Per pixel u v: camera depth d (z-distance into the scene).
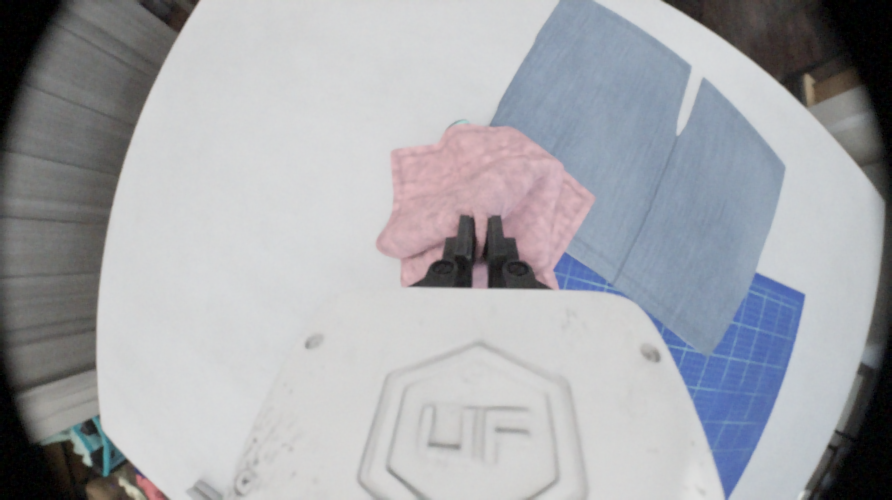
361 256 0.294
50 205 0.318
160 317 0.316
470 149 0.239
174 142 0.317
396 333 0.062
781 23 0.928
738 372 0.258
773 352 0.253
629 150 0.274
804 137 0.251
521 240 0.249
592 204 0.275
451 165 0.267
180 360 0.312
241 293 0.304
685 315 0.264
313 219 0.298
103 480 1.241
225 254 0.306
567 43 0.279
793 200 0.254
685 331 0.264
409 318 0.066
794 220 0.254
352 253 0.295
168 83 0.322
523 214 0.237
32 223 0.282
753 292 0.258
